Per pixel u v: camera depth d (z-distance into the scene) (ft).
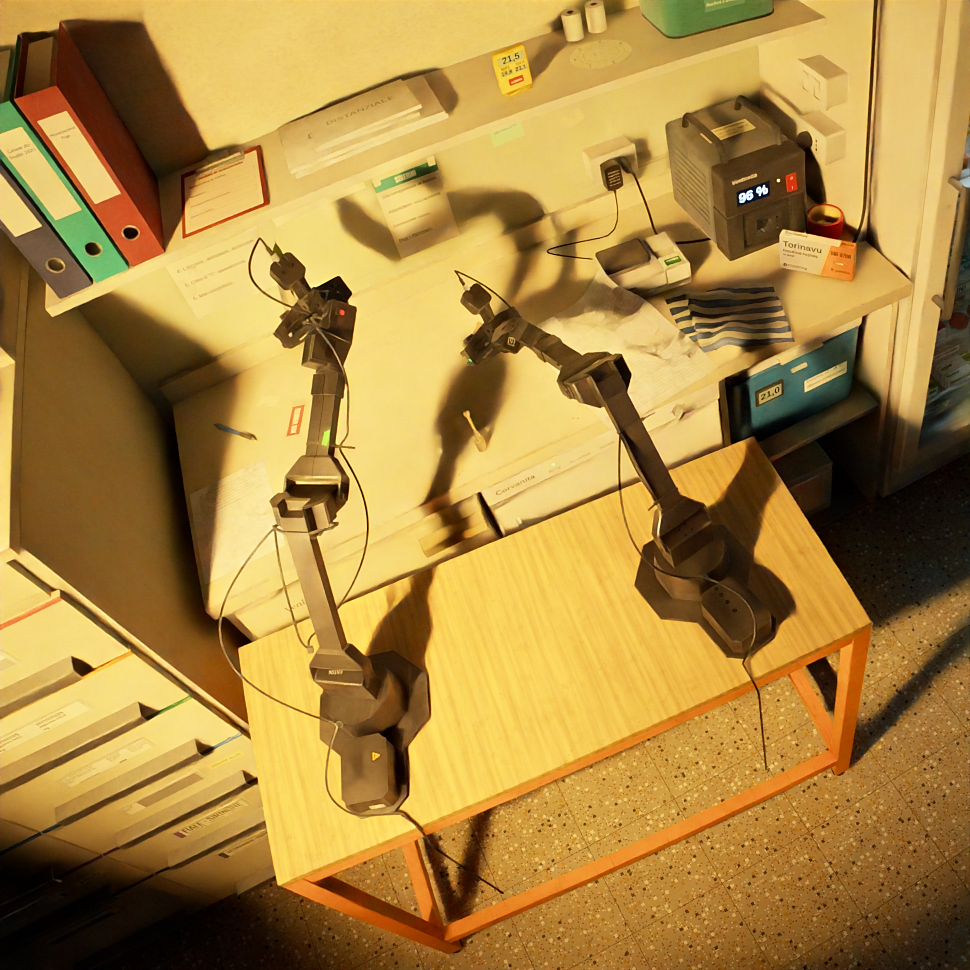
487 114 4.986
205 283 5.519
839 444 8.840
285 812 4.338
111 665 4.008
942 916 6.428
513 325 5.265
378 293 6.316
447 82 5.283
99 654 3.915
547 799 7.094
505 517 5.892
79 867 4.973
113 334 5.371
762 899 6.568
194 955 6.256
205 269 5.452
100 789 4.543
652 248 6.375
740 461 5.675
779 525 5.370
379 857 6.789
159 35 4.336
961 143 5.395
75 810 4.464
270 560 5.079
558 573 5.214
